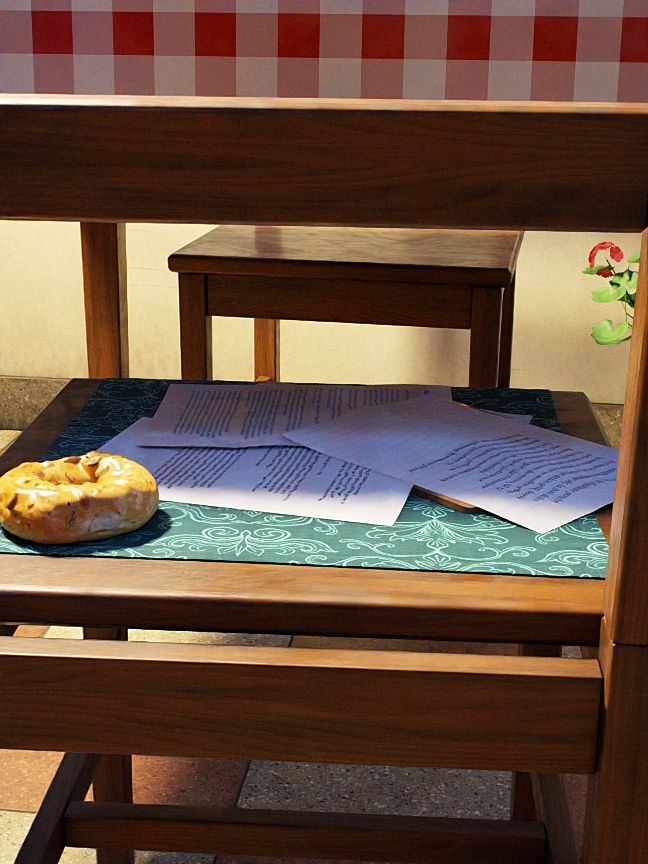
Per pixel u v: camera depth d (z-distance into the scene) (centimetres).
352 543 70.3
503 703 62.0
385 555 68.8
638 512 57.0
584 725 62.1
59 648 63.5
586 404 96.2
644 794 62.1
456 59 77.2
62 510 68.8
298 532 71.7
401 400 94.6
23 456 83.8
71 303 228.4
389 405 92.2
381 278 149.6
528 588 65.3
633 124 50.9
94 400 95.5
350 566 67.5
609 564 60.8
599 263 214.4
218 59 78.7
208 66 78.9
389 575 66.7
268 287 154.0
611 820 62.6
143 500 71.0
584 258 214.4
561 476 78.4
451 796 127.3
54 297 228.5
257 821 89.3
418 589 65.1
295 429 87.6
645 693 60.5
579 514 74.5
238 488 78.1
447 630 63.9
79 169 53.1
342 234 168.3
